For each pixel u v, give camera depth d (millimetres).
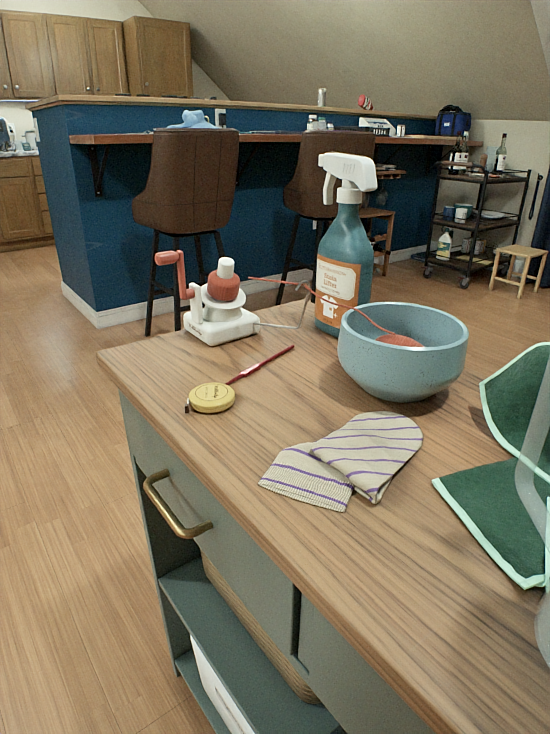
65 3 4263
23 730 831
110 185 2387
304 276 3486
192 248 2830
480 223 3303
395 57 3507
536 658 260
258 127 2793
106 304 2620
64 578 1152
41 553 1219
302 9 3552
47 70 4146
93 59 4348
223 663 657
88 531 1296
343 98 4399
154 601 1103
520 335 2637
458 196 3979
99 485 1469
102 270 2532
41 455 1598
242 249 3063
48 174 2683
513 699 239
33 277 3564
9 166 4018
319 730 577
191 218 2051
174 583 779
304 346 654
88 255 2453
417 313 575
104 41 4348
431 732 258
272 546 341
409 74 3599
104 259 2516
